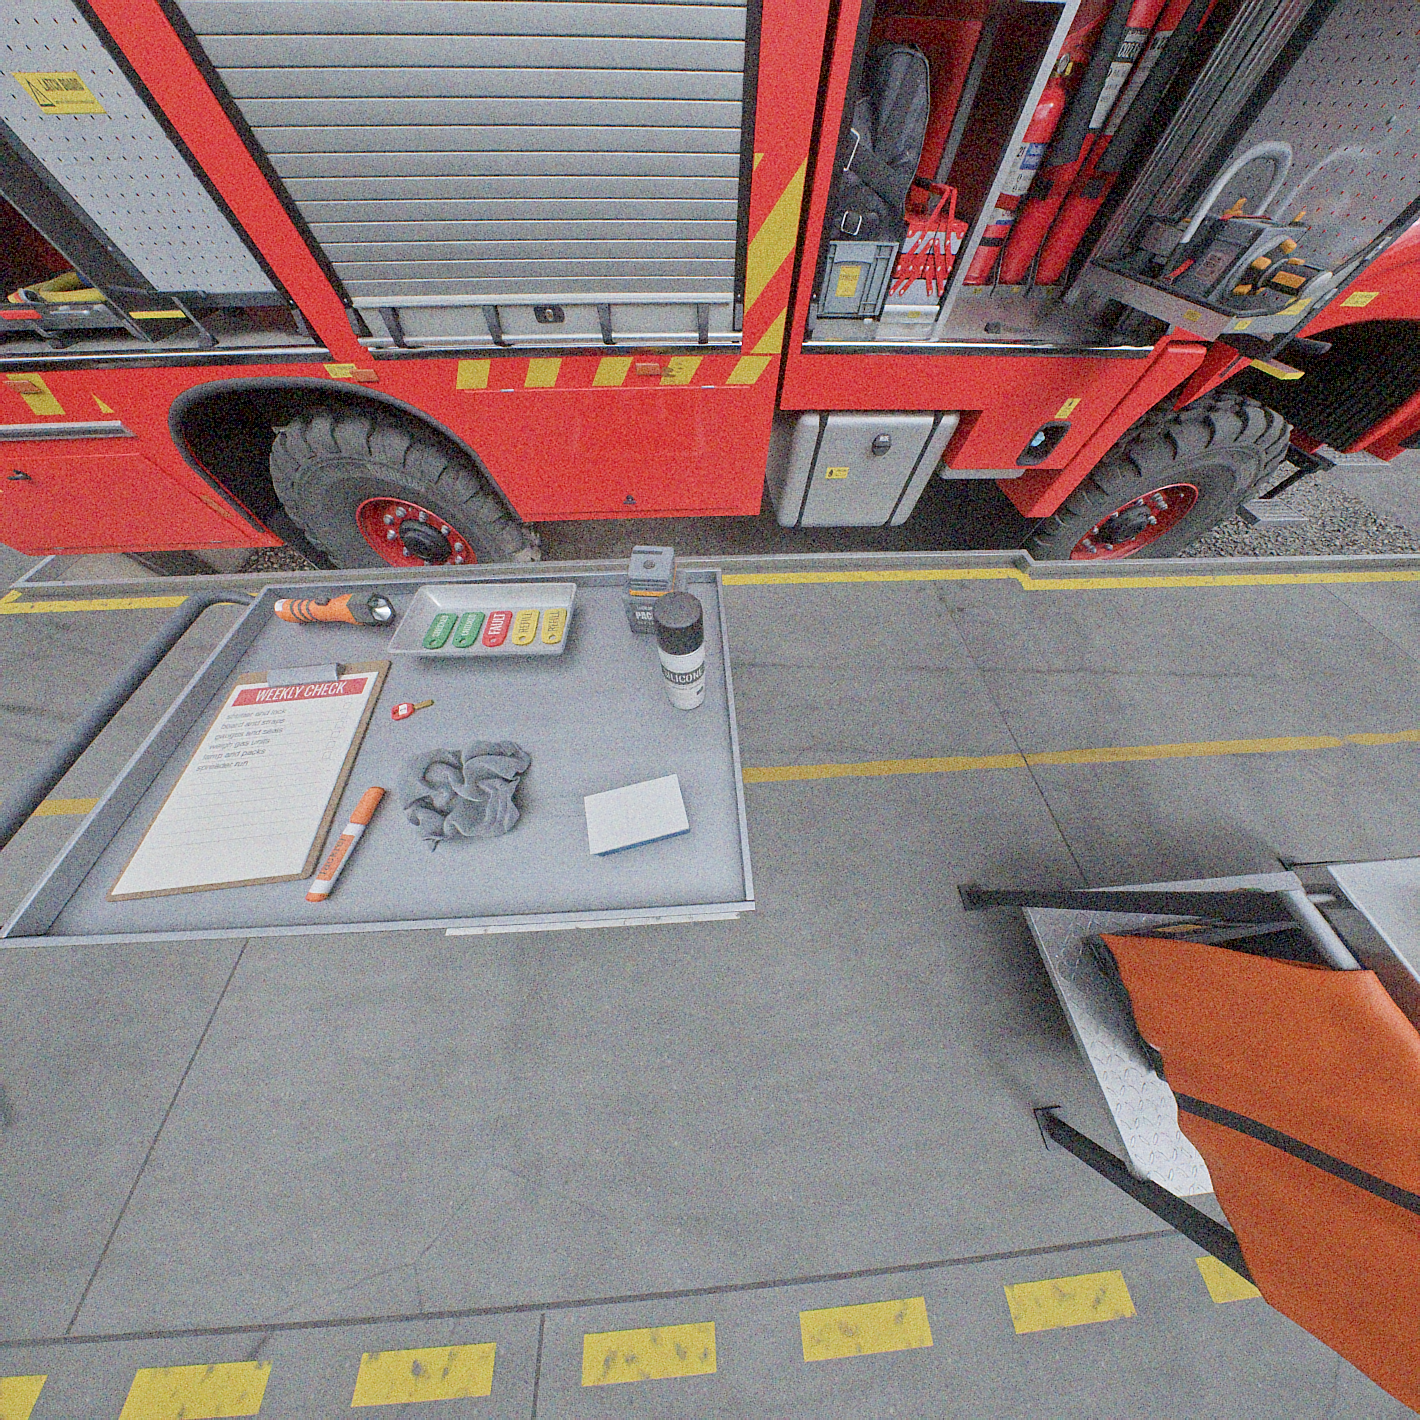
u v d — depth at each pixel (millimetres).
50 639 1581
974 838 1217
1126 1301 739
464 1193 804
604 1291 740
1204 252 932
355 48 716
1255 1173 455
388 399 1222
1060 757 1368
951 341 1194
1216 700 1508
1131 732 1426
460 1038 941
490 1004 978
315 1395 666
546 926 1072
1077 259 1450
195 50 701
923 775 1326
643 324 1122
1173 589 1847
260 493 1611
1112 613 1752
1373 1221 371
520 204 905
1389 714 1485
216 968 1001
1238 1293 744
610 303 1076
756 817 1243
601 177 878
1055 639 1662
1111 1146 856
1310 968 432
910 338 1200
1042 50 857
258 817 392
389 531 1810
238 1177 806
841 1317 727
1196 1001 517
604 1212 795
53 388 1135
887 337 1201
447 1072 907
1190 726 1443
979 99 1067
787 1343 710
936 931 1081
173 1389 663
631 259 1002
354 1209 787
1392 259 1036
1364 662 1625
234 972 998
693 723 466
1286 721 1461
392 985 993
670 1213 797
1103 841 1216
